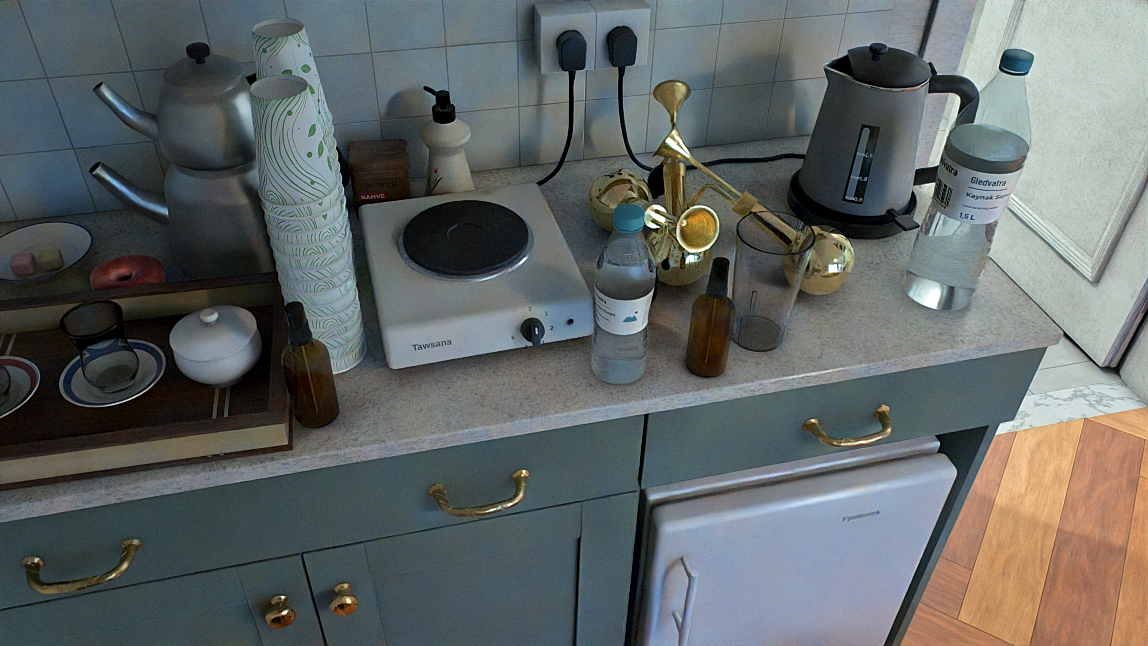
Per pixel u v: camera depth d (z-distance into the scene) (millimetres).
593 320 1092
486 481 1063
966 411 1208
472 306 1056
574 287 1087
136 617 1062
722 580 1313
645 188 1245
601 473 1105
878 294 1194
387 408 1018
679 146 1162
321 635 1171
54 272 1185
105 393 1011
